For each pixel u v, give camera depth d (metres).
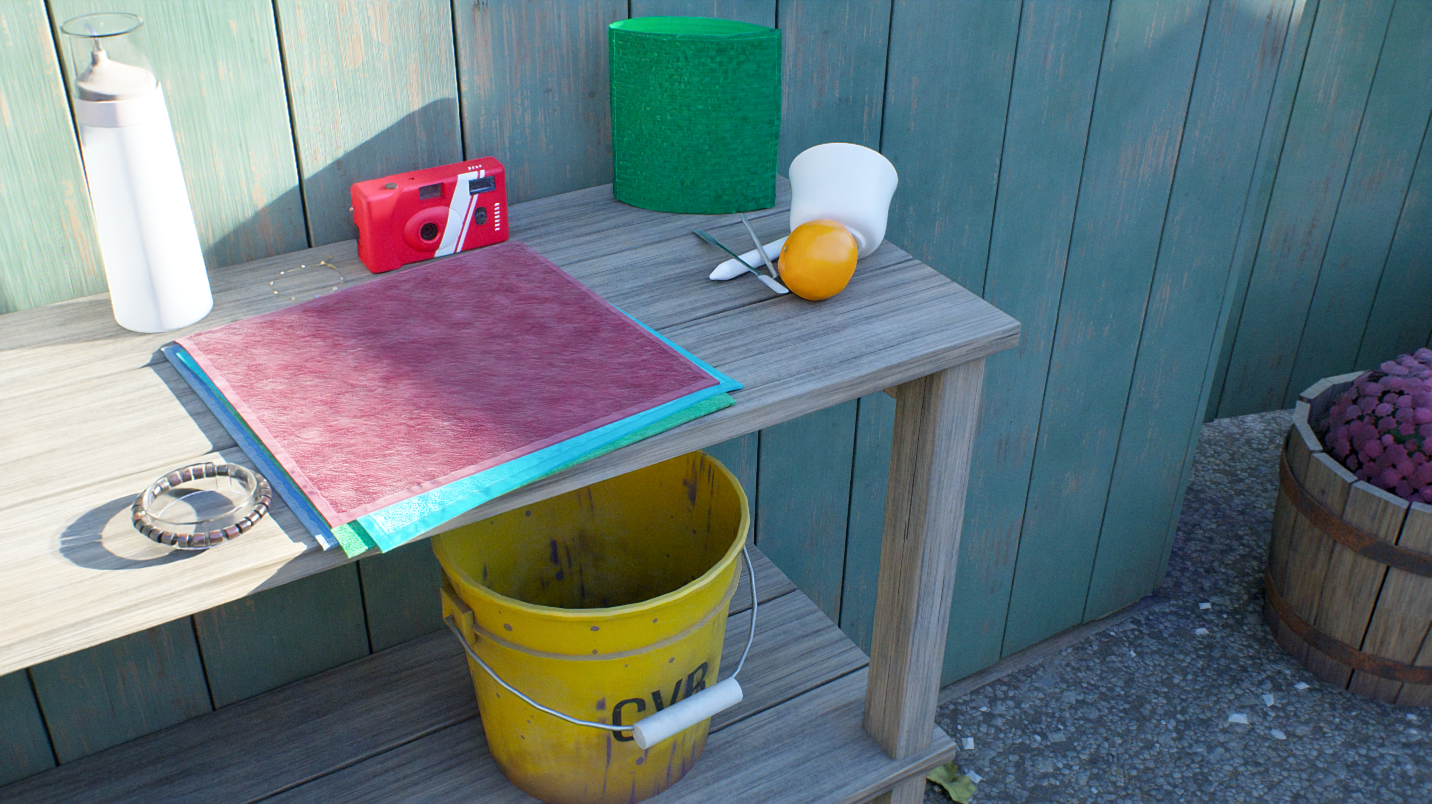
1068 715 1.850
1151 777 1.759
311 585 1.224
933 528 1.061
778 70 1.085
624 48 1.078
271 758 1.180
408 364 0.905
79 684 1.146
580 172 1.173
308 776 1.164
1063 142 1.472
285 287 1.013
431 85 1.065
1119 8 1.423
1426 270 2.380
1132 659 1.946
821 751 1.197
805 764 1.184
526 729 1.093
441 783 1.159
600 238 1.093
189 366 0.904
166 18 0.942
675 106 1.088
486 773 1.169
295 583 1.214
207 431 0.849
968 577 1.755
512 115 1.114
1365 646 1.839
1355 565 1.791
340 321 0.953
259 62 0.988
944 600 1.113
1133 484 1.858
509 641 1.033
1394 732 1.833
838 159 1.024
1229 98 1.585
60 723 1.154
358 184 1.018
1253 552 2.158
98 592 0.719
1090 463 1.781
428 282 1.005
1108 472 1.813
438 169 1.045
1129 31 1.447
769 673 1.279
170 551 0.749
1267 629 2.004
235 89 0.988
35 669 1.118
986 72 1.365
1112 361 1.703
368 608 1.270
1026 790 1.737
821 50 1.246
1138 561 1.959
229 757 1.180
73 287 0.992
